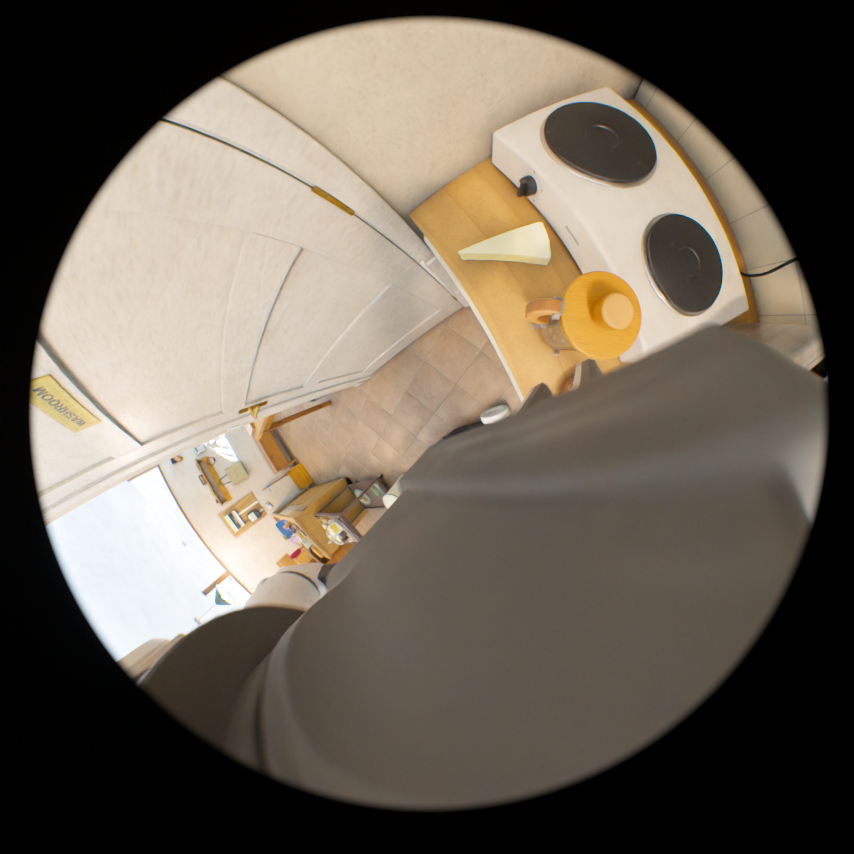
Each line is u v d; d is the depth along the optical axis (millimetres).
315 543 1561
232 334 284
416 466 68
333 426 2038
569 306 132
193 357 244
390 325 850
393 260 403
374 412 1692
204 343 246
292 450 2867
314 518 1702
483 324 359
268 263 211
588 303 123
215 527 1544
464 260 276
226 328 258
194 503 1423
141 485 965
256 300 262
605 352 132
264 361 479
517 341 299
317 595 124
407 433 1628
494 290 280
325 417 2044
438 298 790
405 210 257
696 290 88
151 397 194
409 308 777
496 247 226
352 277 403
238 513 1900
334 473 2458
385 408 1622
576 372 63
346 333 655
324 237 235
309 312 430
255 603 73
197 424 415
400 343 1178
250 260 181
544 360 292
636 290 140
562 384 293
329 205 179
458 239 263
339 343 697
